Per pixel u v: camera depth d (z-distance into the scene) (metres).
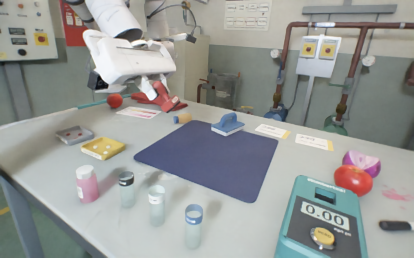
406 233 0.347
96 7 0.395
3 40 1.618
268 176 0.474
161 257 0.287
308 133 0.717
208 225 0.341
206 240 0.315
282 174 0.485
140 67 0.387
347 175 0.409
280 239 0.266
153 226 0.334
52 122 0.692
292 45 2.520
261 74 2.804
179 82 2.672
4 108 1.865
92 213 0.351
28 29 1.735
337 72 2.362
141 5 2.891
